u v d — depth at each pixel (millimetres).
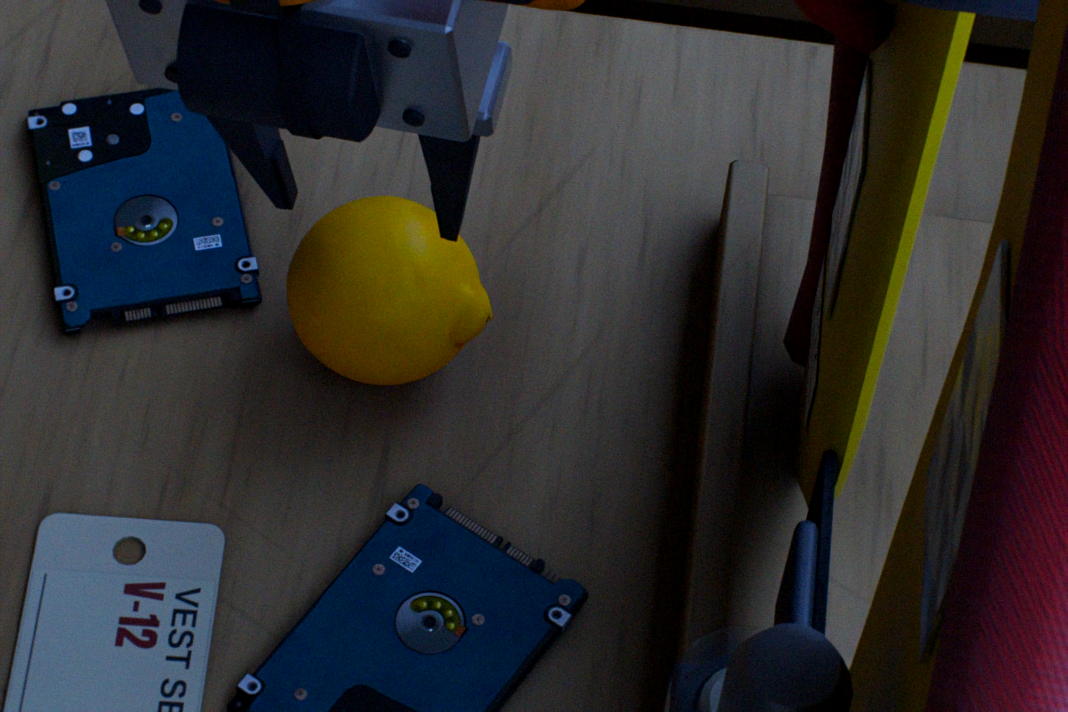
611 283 881
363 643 788
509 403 850
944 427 450
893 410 834
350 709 774
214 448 834
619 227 895
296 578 807
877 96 686
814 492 746
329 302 809
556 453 839
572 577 813
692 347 867
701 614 768
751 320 833
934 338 852
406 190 900
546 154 912
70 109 904
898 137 638
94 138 897
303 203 894
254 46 641
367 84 652
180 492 823
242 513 820
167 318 862
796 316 819
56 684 779
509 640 791
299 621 791
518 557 811
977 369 418
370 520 821
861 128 705
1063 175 323
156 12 649
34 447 830
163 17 654
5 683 781
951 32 592
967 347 434
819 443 751
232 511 820
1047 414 330
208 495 823
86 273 863
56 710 774
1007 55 1050
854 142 722
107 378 847
